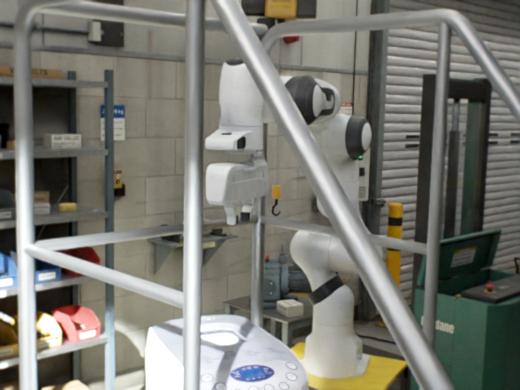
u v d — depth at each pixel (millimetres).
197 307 1026
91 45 4030
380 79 5740
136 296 4429
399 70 5952
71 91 3915
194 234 1010
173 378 1320
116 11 1456
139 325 4469
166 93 4421
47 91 3877
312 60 5299
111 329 3824
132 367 4466
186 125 996
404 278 6332
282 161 5194
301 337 5523
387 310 771
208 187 1366
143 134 4336
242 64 1383
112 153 3711
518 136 7523
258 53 892
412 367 754
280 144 5161
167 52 4393
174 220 4575
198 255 1017
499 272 4458
